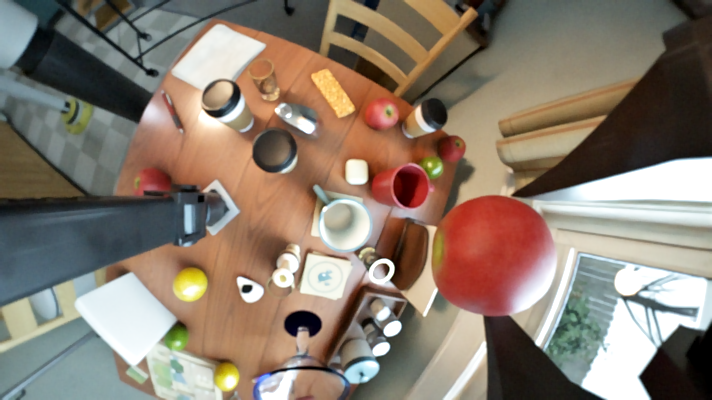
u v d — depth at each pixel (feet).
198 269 0.735
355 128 1.095
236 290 0.866
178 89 0.677
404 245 1.151
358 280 1.136
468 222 0.212
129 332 0.350
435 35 1.972
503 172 1.152
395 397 0.992
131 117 1.517
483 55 1.789
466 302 0.192
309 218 1.021
